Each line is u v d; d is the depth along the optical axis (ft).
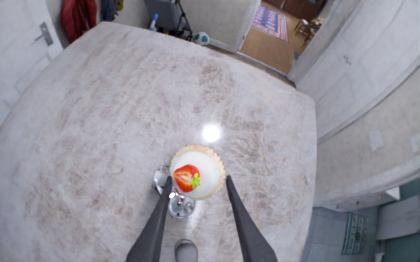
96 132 1.415
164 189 0.501
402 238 2.511
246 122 1.804
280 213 1.382
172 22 4.846
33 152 1.123
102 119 1.491
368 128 2.328
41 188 1.004
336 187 2.724
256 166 1.577
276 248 1.206
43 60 1.915
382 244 3.608
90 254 0.890
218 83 2.006
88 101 1.549
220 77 2.066
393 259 2.283
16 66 1.358
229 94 1.952
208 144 1.593
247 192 1.435
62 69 1.683
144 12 4.986
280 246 1.219
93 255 0.895
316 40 5.037
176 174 0.543
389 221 3.525
